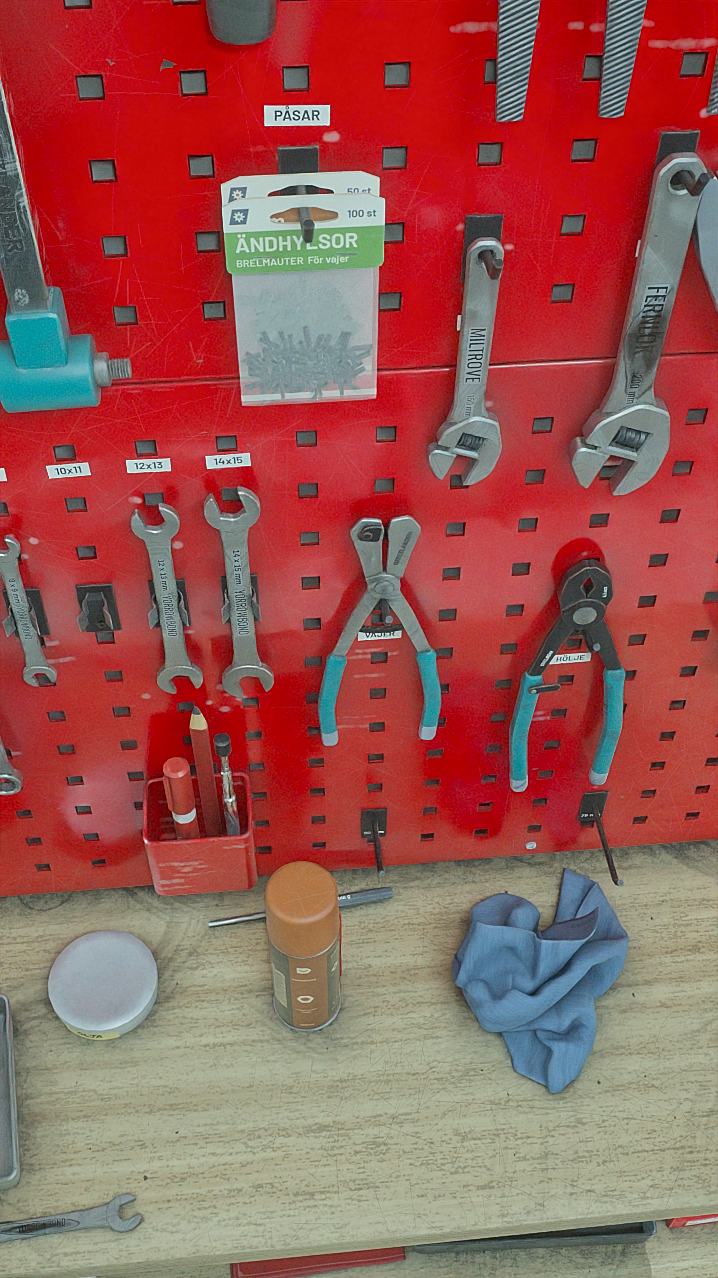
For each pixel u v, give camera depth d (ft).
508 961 3.069
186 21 1.685
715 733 3.081
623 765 3.149
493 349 2.145
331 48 1.731
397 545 2.429
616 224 1.983
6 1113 3.006
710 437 2.344
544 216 1.960
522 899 3.250
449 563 2.535
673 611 2.715
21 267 1.803
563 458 2.349
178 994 3.219
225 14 1.518
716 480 2.429
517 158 1.882
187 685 2.748
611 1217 2.892
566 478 2.388
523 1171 2.940
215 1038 3.144
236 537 2.362
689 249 2.030
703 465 2.396
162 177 1.851
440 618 2.669
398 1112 3.028
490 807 3.247
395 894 3.408
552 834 3.368
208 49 1.716
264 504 2.365
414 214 1.937
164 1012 3.187
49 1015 3.180
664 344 2.170
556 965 3.021
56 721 2.800
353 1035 3.152
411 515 2.423
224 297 2.017
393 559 2.455
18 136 1.700
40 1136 2.984
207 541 2.424
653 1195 2.906
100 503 2.324
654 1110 3.034
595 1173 2.938
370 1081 3.076
